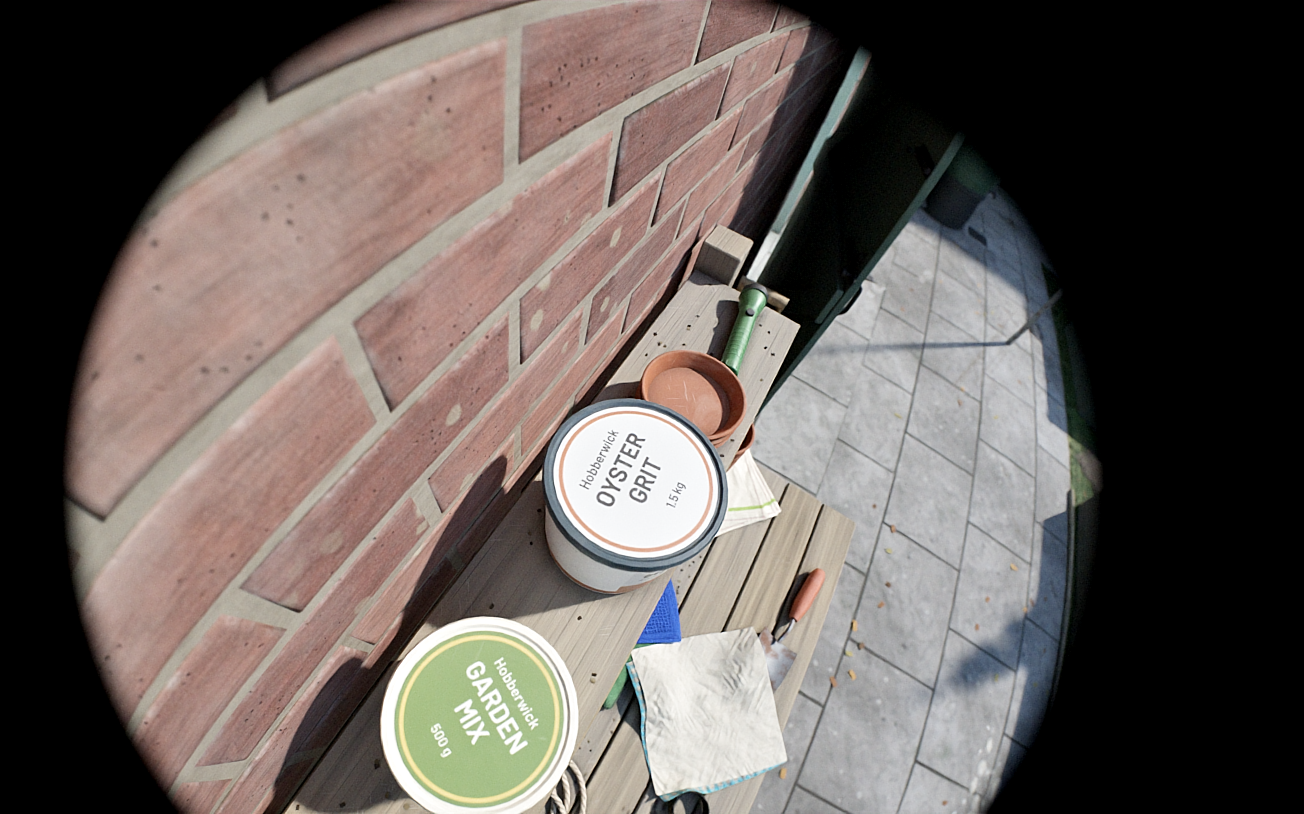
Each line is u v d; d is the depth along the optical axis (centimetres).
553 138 21.6
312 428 18.3
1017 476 225.5
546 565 43.9
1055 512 219.0
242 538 17.6
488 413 34.0
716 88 36.3
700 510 34.3
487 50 14.5
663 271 58.0
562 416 53.0
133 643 14.2
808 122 105.9
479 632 29.6
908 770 154.5
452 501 36.9
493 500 47.0
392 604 37.1
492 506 47.3
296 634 25.7
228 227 10.7
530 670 29.0
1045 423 249.2
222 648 19.6
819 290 123.5
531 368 36.5
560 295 33.4
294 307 14.2
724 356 55.8
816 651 171.4
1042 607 191.8
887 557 193.1
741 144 57.2
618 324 53.2
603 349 53.4
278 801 36.0
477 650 29.1
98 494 10.7
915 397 238.5
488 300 25.1
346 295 16.1
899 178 93.4
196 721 20.0
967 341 269.5
